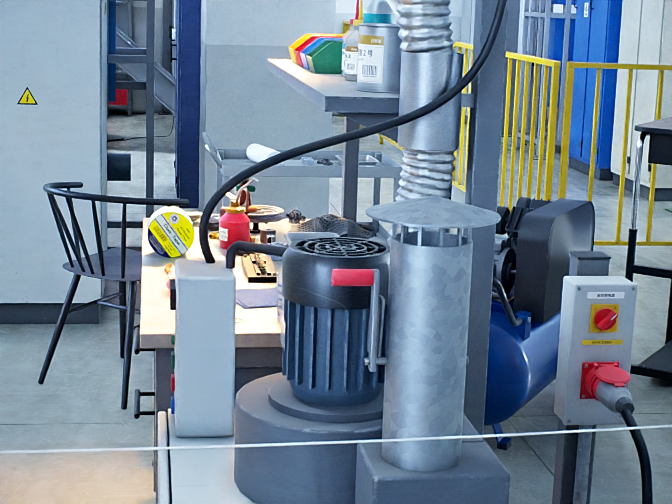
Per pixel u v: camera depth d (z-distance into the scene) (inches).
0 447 157.12
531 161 291.65
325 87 99.82
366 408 70.40
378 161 198.02
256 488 70.50
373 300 62.36
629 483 152.22
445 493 62.63
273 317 98.59
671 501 147.05
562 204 171.12
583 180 403.73
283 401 71.12
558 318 171.57
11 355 195.82
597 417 116.26
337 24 572.32
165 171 393.05
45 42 203.63
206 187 231.72
